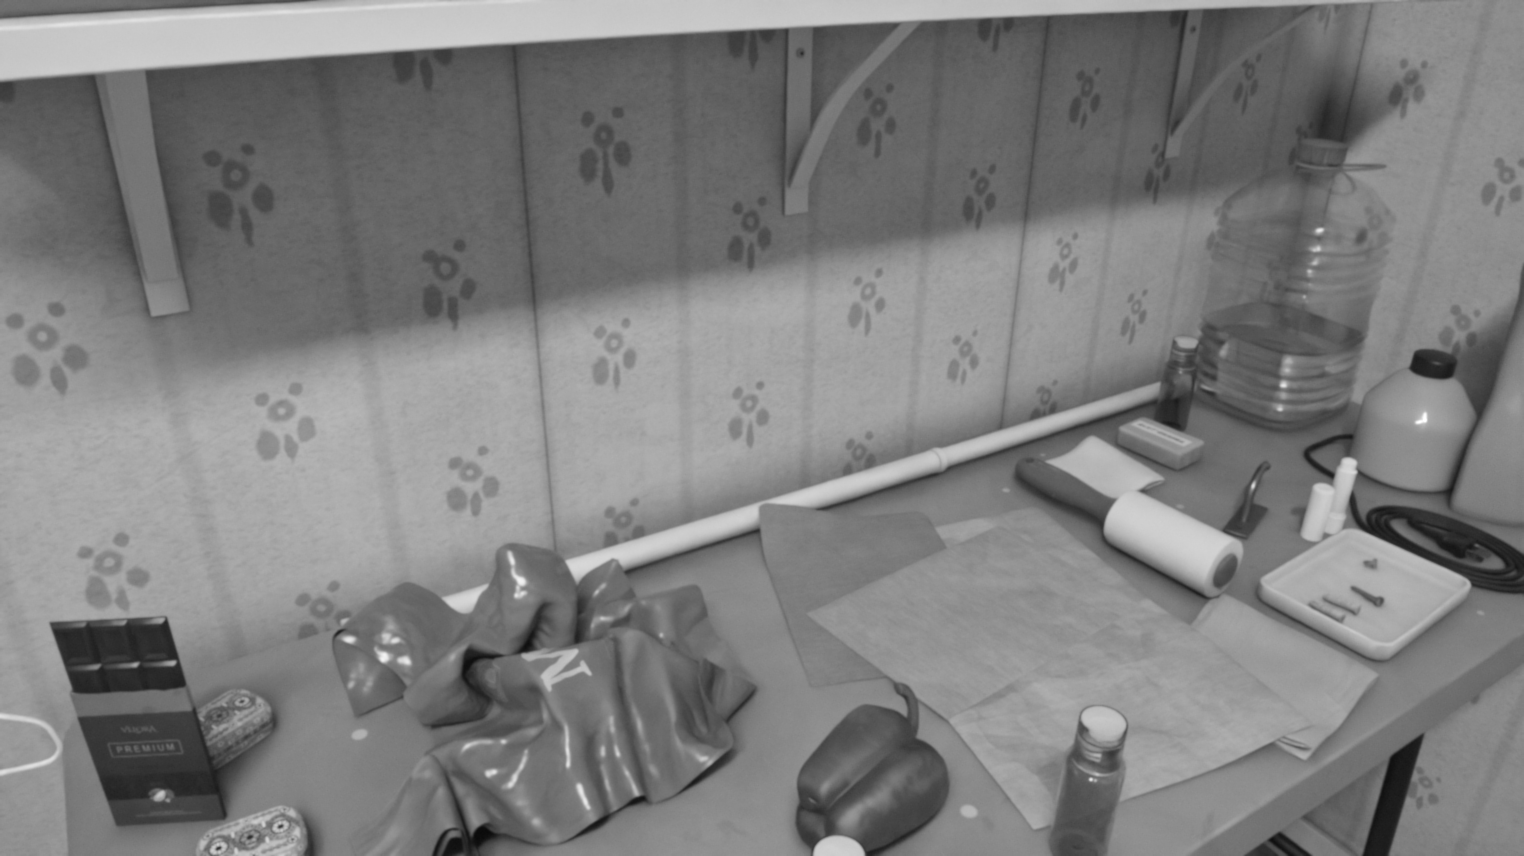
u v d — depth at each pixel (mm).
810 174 912
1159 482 1043
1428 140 1193
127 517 733
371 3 513
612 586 792
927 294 1054
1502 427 960
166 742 617
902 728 630
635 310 886
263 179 699
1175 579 885
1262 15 1162
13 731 745
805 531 942
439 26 523
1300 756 705
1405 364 1274
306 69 687
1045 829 652
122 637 586
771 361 982
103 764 619
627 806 665
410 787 633
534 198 803
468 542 886
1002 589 877
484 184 779
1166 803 671
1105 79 1071
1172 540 873
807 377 1012
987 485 1038
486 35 536
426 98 734
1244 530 960
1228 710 737
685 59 825
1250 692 750
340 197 729
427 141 746
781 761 702
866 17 650
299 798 666
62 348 672
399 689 747
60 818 787
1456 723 1315
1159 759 704
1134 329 1250
